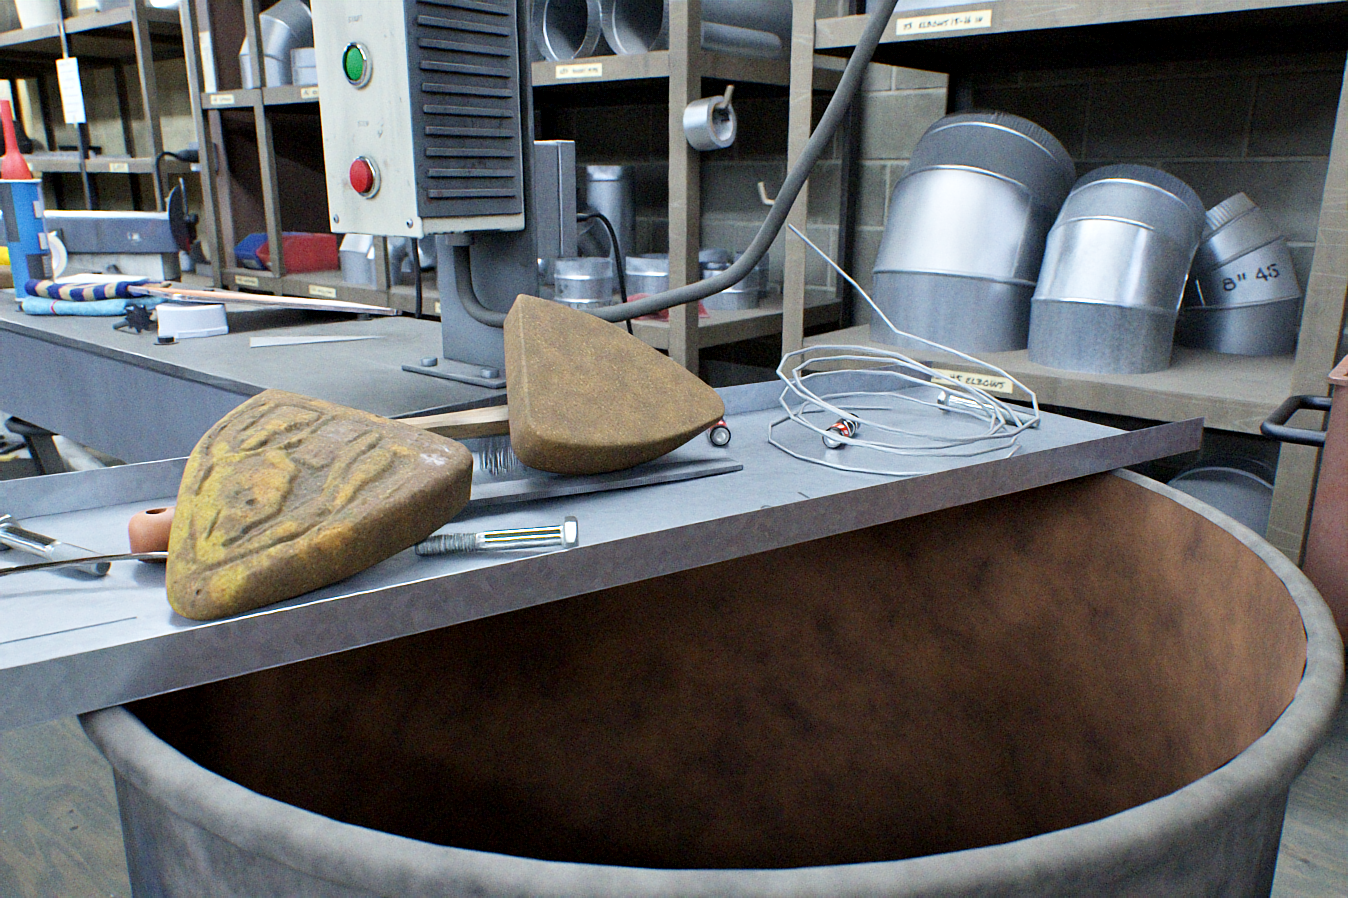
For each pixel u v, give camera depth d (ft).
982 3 5.849
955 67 8.394
